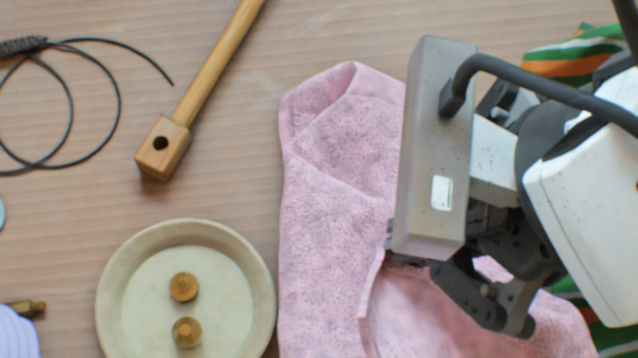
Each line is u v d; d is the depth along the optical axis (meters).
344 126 0.613
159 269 0.614
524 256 0.477
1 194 0.633
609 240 0.371
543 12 0.668
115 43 0.661
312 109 0.636
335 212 0.593
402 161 0.458
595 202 0.371
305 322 0.580
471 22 0.666
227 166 0.638
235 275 0.612
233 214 0.629
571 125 0.435
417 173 0.439
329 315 0.581
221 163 0.639
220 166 0.638
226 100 0.651
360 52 0.660
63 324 0.610
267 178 0.636
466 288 0.503
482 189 0.462
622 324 0.380
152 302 0.608
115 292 0.604
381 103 0.612
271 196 0.632
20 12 0.670
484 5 0.669
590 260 0.373
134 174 0.637
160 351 0.599
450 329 0.575
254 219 0.628
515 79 0.397
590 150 0.373
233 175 0.636
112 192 0.633
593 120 0.392
